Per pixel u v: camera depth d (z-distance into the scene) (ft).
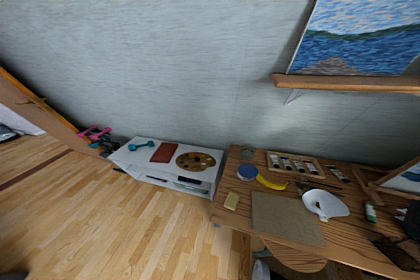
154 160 2.958
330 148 2.331
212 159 2.987
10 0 1.805
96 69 2.361
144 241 3.087
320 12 1.100
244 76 1.756
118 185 4.411
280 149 2.713
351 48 1.174
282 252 1.928
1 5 1.897
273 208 1.694
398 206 1.720
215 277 2.569
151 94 2.478
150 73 2.119
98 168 5.087
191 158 3.033
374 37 1.098
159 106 2.682
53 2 1.676
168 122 3.029
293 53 1.344
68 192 4.236
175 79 2.081
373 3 1.000
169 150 3.230
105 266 2.743
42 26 1.983
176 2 1.357
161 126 3.238
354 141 2.085
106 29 1.762
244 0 1.218
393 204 1.743
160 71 2.041
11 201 4.025
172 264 2.742
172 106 2.579
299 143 2.438
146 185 4.382
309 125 2.078
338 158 2.469
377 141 1.977
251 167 2.107
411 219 1.136
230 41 1.494
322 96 1.689
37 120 4.038
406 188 1.622
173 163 2.928
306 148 2.490
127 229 3.306
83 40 1.981
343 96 1.623
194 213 3.589
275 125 2.260
